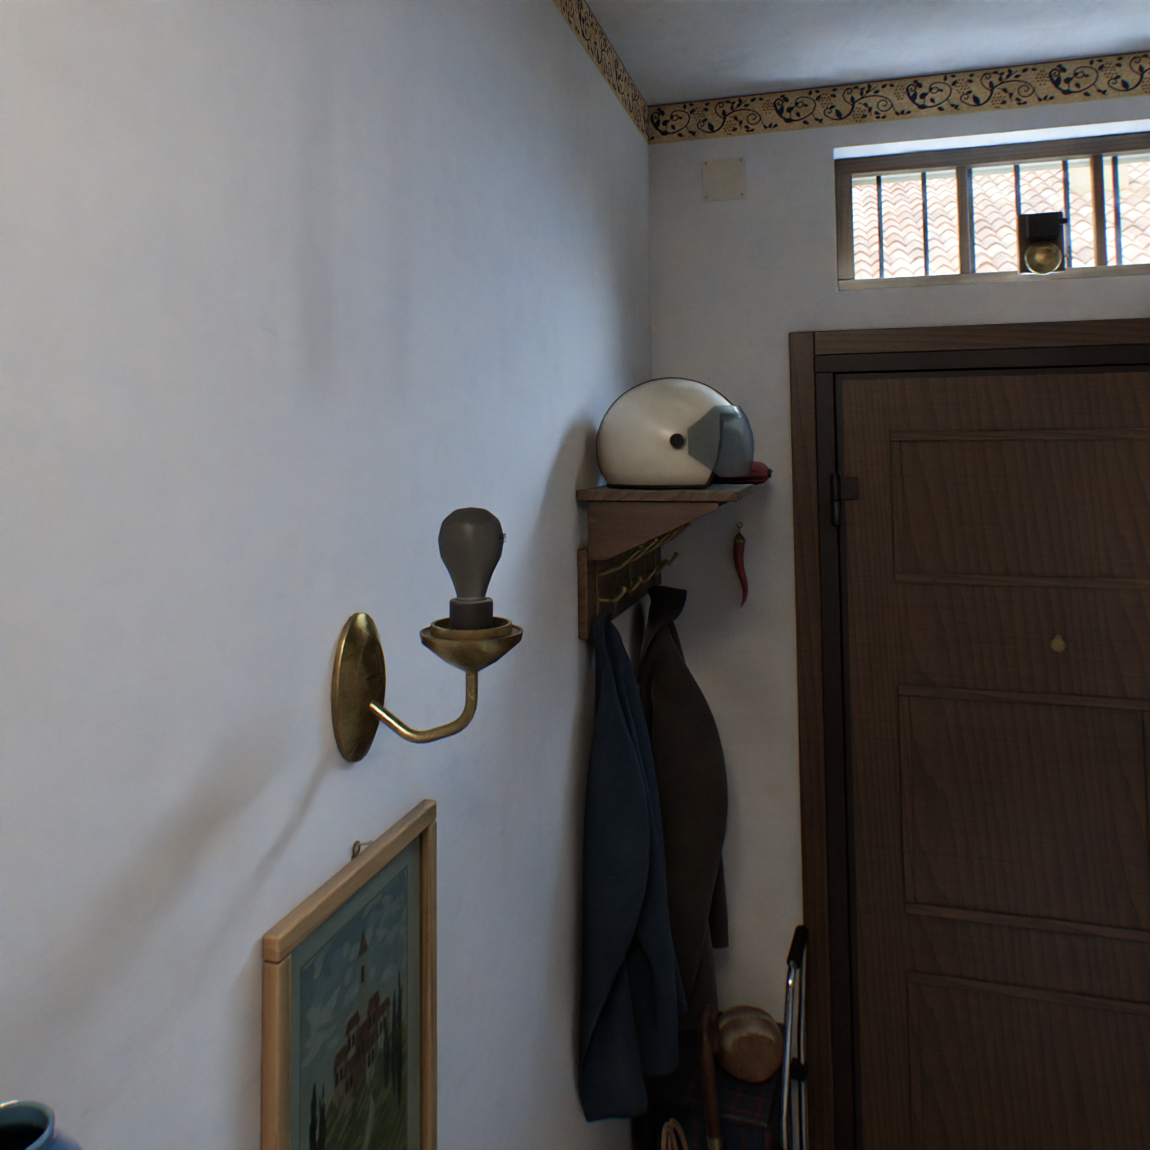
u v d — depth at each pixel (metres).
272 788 0.767
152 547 0.642
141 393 0.636
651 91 2.269
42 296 0.559
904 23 1.913
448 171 1.146
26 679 0.541
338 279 0.889
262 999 0.743
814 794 2.147
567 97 1.660
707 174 2.302
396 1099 0.945
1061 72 2.096
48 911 0.552
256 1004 0.739
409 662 1.010
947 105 2.159
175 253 0.672
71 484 0.576
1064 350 2.051
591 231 1.796
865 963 2.100
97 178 0.603
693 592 2.262
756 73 2.165
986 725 2.058
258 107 0.773
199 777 0.682
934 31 1.952
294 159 0.822
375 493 0.947
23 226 0.547
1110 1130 1.952
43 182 0.562
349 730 0.864
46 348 0.561
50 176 0.567
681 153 2.327
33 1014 0.540
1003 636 2.058
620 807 1.551
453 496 1.134
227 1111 0.702
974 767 2.060
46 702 0.554
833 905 2.121
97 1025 0.585
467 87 1.212
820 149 2.234
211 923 0.690
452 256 1.151
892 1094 2.071
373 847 0.906
